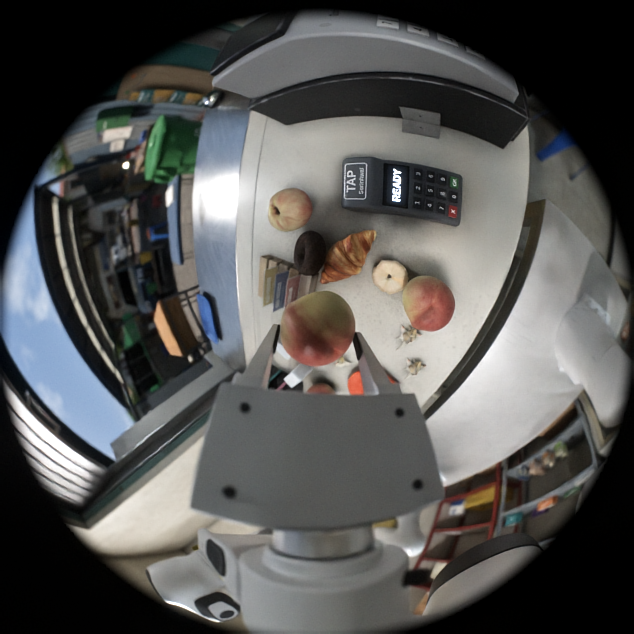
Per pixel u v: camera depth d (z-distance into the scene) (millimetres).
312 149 233
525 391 220
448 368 290
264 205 344
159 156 623
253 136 259
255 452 72
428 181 158
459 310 241
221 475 58
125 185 1581
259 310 511
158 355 5045
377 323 337
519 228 125
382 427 91
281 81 80
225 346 769
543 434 432
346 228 286
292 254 368
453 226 193
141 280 3378
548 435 394
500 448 293
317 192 277
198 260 600
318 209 293
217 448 68
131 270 3200
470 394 318
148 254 2630
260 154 282
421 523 890
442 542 601
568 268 89
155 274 2952
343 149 211
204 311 734
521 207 106
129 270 3267
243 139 272
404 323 307
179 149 710
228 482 56
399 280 267
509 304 223
